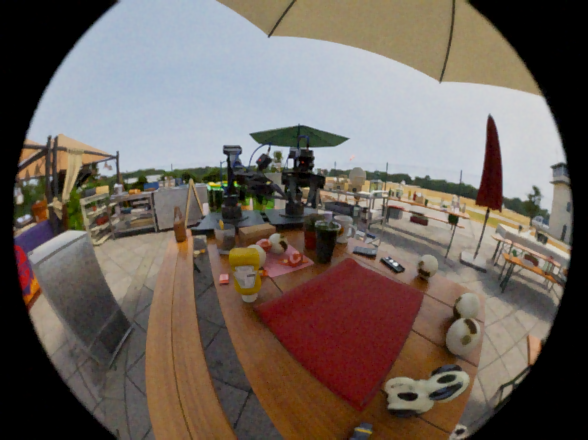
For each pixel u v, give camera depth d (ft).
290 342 0.860
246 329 0.961
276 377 0.629
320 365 0.691
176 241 4.254
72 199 2.981
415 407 0.244
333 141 14.552
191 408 0.630
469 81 1.389
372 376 0.569
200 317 3.412
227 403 1.459
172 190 8.614
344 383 0.558
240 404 1.496
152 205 8.062
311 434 0.290
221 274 1.566
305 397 0.508
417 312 0.995
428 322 0.861
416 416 0.226
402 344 0.736
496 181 3.426
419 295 1.172
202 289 4.501
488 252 5.849
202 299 4.071
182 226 4.385
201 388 0.906
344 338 0.879
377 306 1.142
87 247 1.433
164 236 8.324
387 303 1.158
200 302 3.936
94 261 1.585
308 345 0.837
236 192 3.029
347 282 1.501
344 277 1.572
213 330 3.095
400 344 0.740
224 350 2.622
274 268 1.762
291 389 0.558
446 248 7.295
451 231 10.417
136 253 5.833
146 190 8.327
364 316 1.055
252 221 2.980
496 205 3.711
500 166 3.162
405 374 0.524
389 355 0.681
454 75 1.630
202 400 0.770
